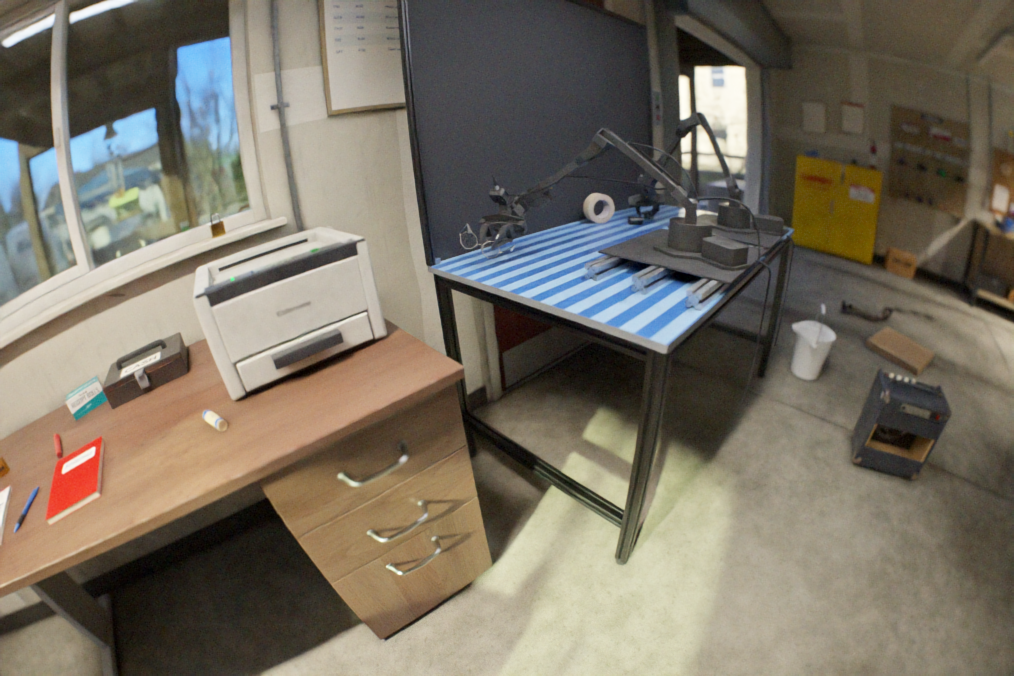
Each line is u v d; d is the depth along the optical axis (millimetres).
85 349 698
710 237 958
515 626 911
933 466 1000
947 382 1419
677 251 1004
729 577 936
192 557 1032
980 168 1891
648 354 738
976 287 2093
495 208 1339
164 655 645
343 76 998
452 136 1138
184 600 860
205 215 25751
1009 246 1813
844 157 3324
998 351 1496
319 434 582
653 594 946
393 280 1376
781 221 1165
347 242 744
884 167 2954
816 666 583
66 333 643
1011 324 1759
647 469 856
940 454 1033
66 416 605
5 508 285
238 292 618
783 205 4220
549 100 1345
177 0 1424
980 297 2331
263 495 1226
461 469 849
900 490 981
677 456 1441
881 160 2952
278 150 968
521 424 1721
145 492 434
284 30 826
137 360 736
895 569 723
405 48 913
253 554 1098
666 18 1831
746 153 3947
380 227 1280
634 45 1574
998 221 1765
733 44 2723
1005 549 480
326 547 659
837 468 1191
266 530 1204
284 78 893
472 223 1295
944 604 507
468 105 1135
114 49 1227
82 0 385
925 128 2310
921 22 1266
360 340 817
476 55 1085
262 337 672
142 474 470
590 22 1346
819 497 1101
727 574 947
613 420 1685
